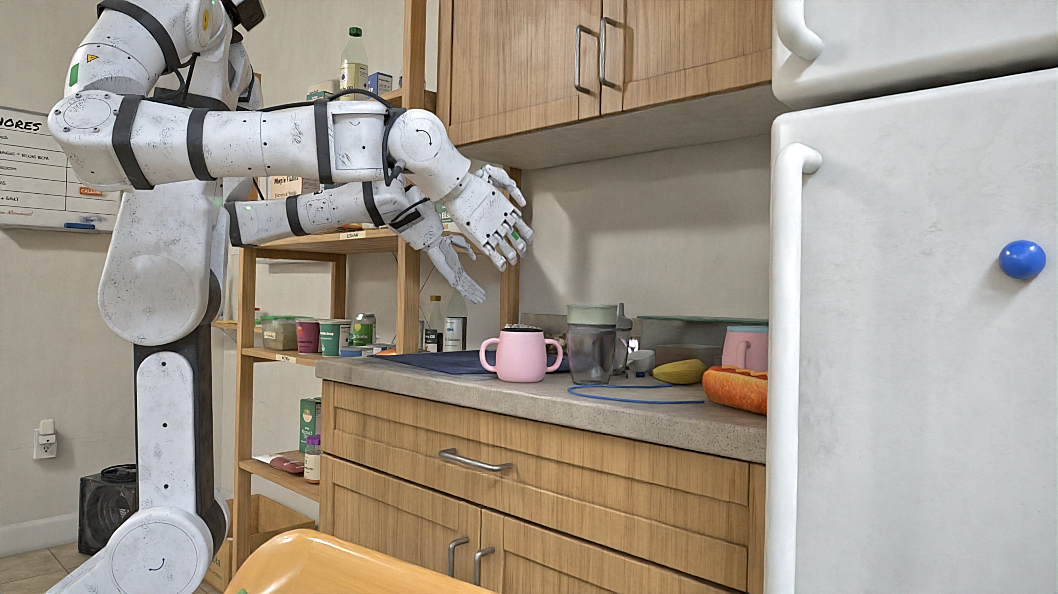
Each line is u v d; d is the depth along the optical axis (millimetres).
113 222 2871
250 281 2203
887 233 551
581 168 1733
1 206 2593
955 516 512
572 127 1359
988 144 503
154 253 1081
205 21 977
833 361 578
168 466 1114
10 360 2625
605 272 1673
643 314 1593
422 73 1612
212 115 816
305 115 826
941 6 527
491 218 962
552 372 1222
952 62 524
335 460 1359
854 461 564
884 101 556
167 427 1114
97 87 823
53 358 2728
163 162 803
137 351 1115
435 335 1933
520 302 1871
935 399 524
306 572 377
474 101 1527
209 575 2401
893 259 547
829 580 575
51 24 2714
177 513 1095
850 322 569
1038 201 481
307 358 1899
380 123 860
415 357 1397
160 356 1113
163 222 1085
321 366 1373
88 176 812
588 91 1288
